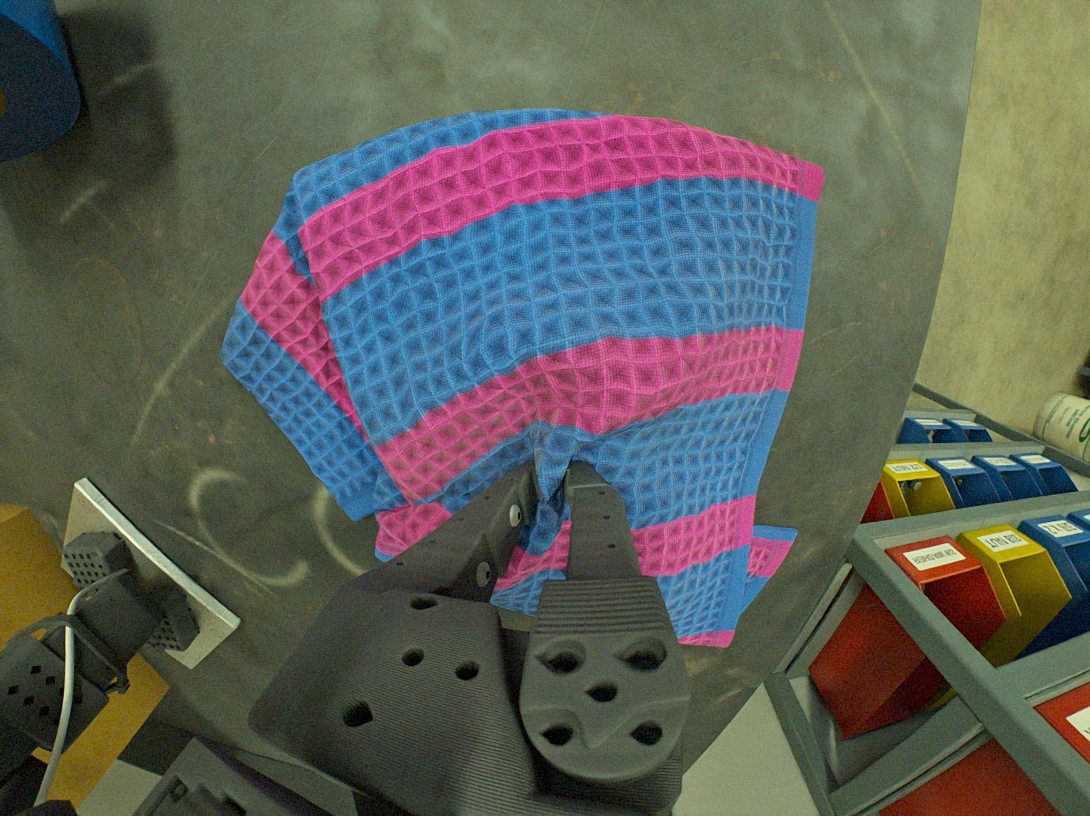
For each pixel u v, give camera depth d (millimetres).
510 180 100
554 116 95
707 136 96
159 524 169
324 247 94
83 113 89
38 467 156
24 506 171
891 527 378
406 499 132
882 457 153
